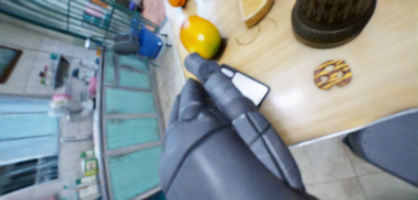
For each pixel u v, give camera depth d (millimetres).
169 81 1730
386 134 348
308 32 135
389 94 103
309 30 133
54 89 1178
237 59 230
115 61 1506
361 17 98
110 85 1338
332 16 104
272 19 191
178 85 1581
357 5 87
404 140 317
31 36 1131
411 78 93
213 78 60
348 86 129
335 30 115
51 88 1160
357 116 122
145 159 1316
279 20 184
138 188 1127
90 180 936
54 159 2184
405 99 95
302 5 125
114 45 1351
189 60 70
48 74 1099
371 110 114
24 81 978
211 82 60
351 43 126
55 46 1312
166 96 1761
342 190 567
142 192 1137
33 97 1021
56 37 1353
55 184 905
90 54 1711
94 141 1304
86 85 1395
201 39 209
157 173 1348
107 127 1149
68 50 1448
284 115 176
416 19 92
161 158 52
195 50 227
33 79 1036
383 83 107
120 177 1051
